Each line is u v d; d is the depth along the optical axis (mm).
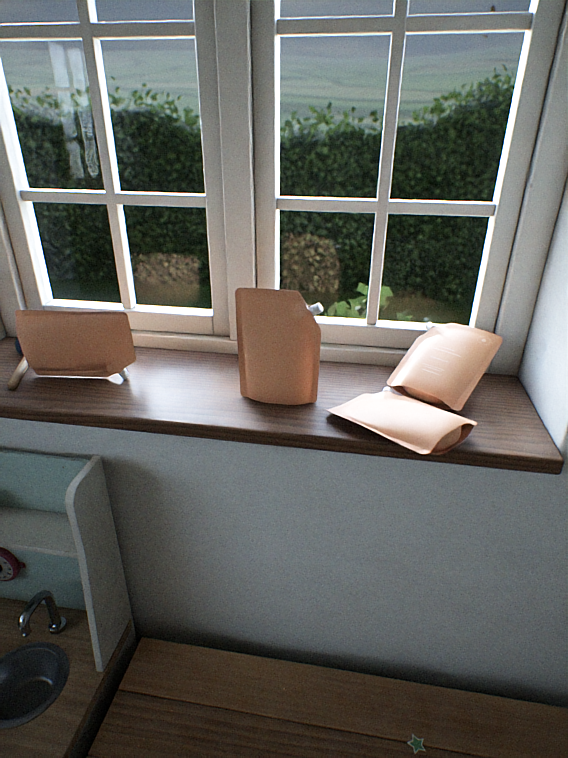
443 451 721
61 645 998
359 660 1037
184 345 1065
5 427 907
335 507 863
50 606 992
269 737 873
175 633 1100
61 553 863
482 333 930
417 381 856
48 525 915
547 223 842
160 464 885
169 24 826
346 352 1010
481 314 947
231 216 924
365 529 874
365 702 926
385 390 871
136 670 977
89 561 863
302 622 1013
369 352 1001
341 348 1010
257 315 803
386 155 860
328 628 1008
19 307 1091
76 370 937
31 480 918
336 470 827
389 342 1005
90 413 832
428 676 1023
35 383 924
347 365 1001
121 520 966
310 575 948
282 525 903
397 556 890
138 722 893
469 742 868
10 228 1029
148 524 959
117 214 987
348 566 921
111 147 941
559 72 747
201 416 824
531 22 750
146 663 990
